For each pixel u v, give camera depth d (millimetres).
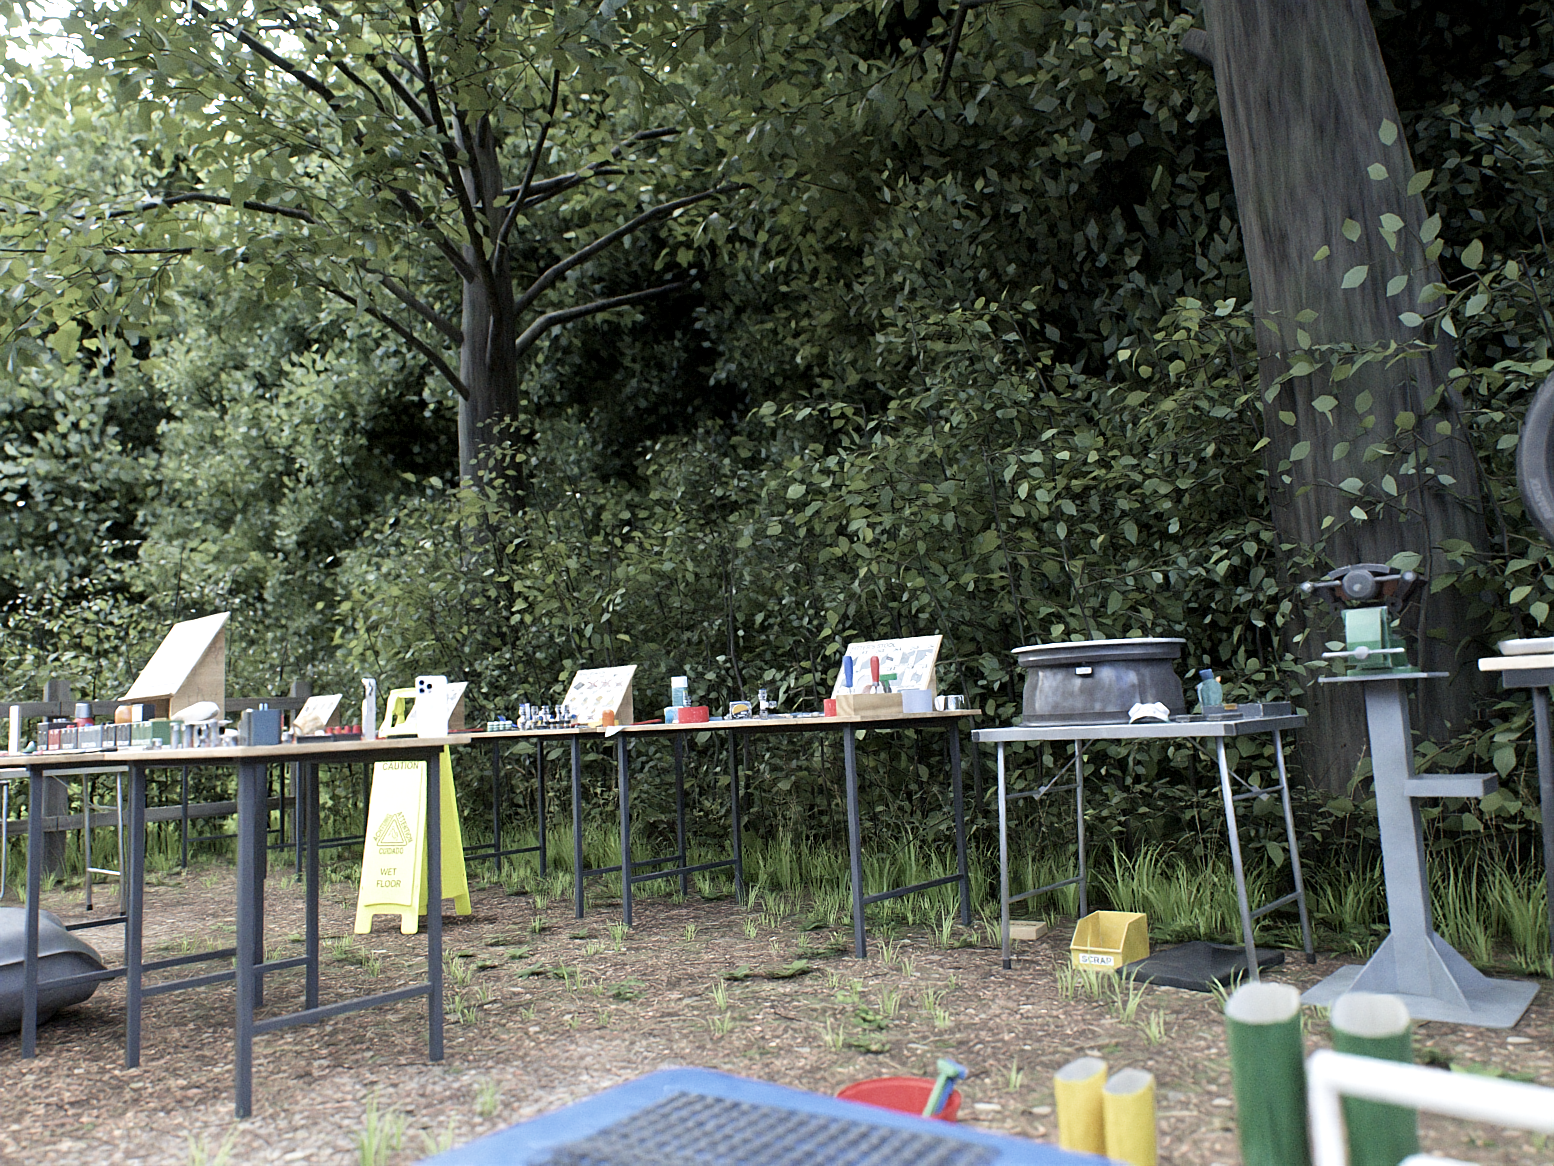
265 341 14661
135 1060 2733
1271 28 4033
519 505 8823
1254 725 2981
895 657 4265
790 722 3742
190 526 17345
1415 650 3621
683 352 11576
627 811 4337
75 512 17560
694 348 12032
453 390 12068
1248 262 4133
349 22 6179
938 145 7329
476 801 7329
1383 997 1454
